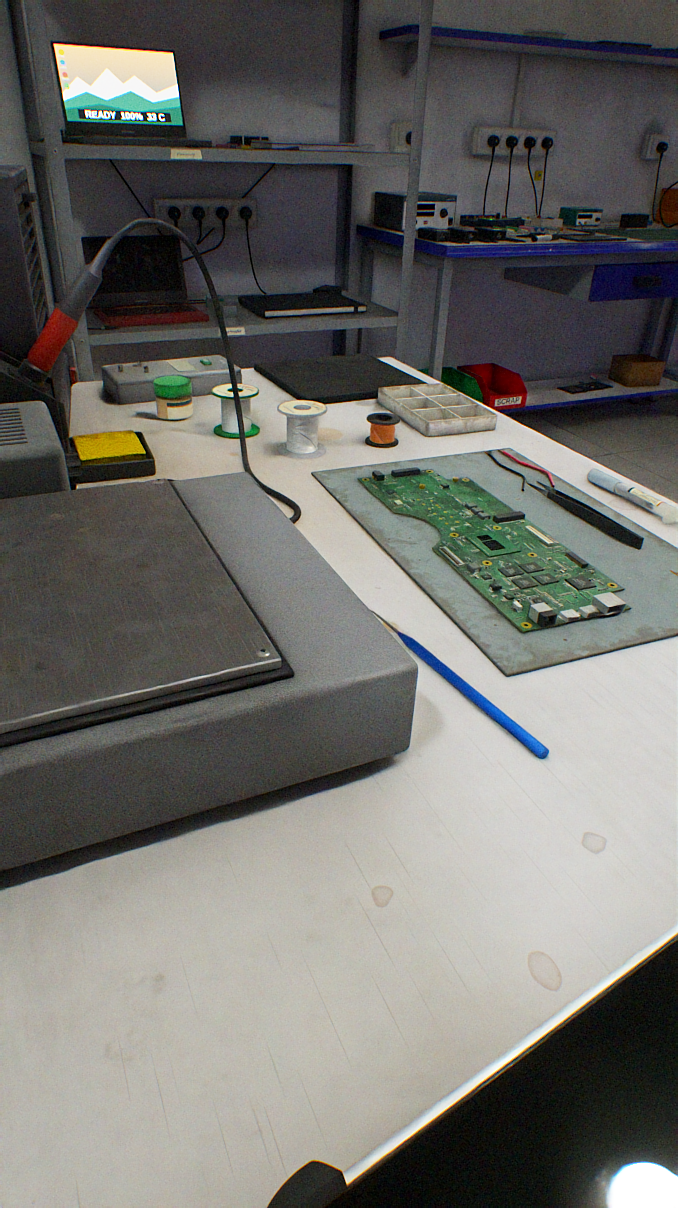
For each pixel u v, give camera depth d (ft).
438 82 8.075
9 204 1.873
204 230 7.860
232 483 1.534
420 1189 0.563
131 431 2.163
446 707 1.237
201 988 0.817
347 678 0.988
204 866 0.954
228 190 7.764
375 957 0.854
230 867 0.953
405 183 8.466
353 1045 0.770
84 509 1.347
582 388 10.046
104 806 0.914
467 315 9.615
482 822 1.029
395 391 2.684
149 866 0.951
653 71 9.003
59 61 6.290
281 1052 0.762
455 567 1.613
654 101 9.200
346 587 1.189
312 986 0.822
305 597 1.159
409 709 1.053
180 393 2.398
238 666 0.959
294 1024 0.786
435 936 0.878
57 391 2.244
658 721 1.222
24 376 1.926
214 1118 0.709
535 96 8.575
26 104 6.736
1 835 0.872
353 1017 0.794
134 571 1.160
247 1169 0.674
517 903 0.920
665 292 8.416
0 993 0.806
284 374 2.858
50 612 1.054
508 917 0.903
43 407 1.743
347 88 7.732
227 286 8.235
